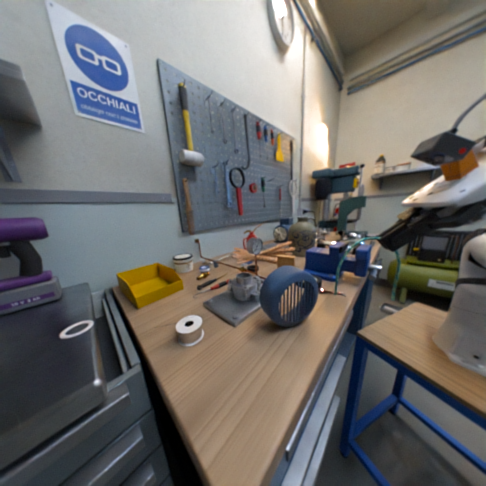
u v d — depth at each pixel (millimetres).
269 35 1048
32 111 395
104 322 537
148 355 312
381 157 1903
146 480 290
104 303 539
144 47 602
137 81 601
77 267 554
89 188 549
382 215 2071
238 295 454
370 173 2064
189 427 203
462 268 477
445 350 488
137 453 296
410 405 812
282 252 813
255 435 192
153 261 729
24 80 310
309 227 815
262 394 234
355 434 723
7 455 169
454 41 1444
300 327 361
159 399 769
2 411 190
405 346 518
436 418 857
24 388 215
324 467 719
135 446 265
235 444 186
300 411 228
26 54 428
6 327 344
